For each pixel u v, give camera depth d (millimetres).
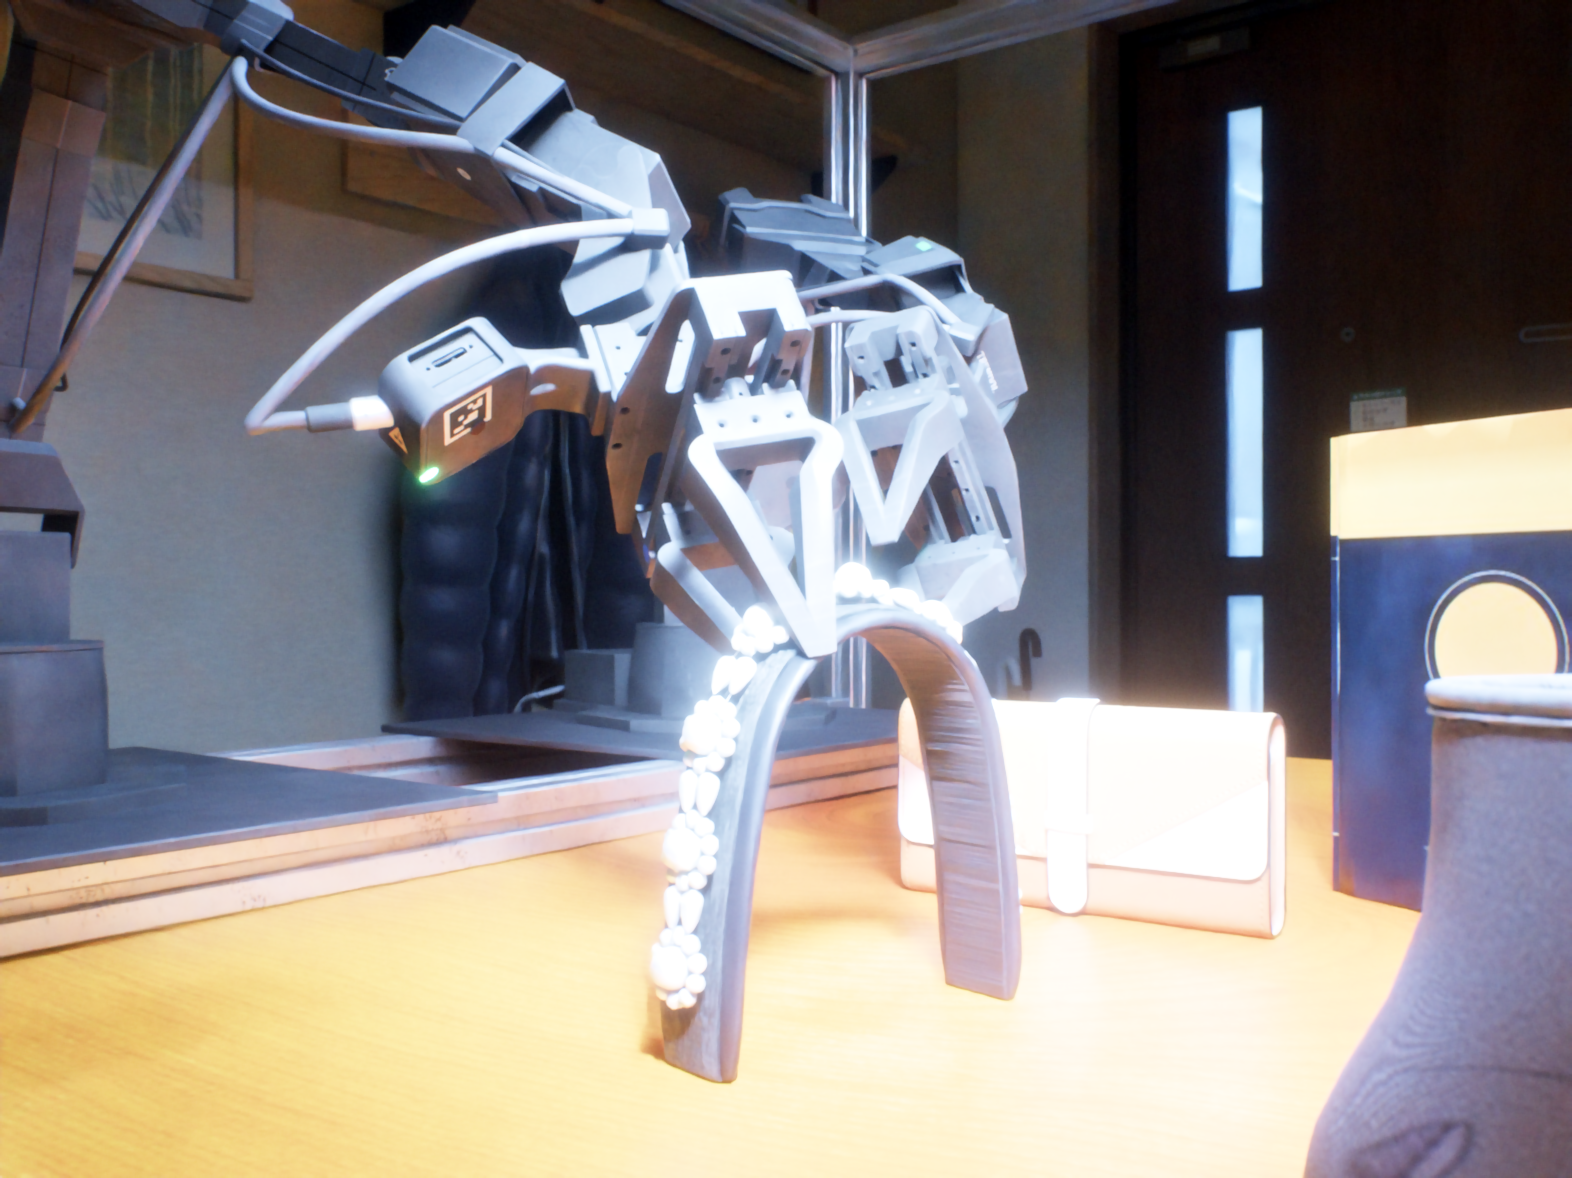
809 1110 434
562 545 2267
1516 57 2813
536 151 575
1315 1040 502
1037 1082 459
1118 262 3259
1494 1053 257
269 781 830
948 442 614
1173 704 3238
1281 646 3089
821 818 991
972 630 3373
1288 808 1037
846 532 1615
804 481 485
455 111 561
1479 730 260
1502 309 2826
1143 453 3286
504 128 552
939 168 3343
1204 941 643
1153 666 3268
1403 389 2938
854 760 1105
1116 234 3251
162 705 1868
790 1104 439
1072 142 3221
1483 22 2850
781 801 1033
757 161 2823
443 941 643
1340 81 3020
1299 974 588
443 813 794
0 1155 399
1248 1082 459
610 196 551
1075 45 3218
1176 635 3235
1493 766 258
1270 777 641
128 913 653
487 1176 385
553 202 575
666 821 937
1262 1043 498
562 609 2269
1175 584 3237
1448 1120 262
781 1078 463
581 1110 434
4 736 702
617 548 2291
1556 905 249
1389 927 670
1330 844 890
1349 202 3007
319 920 684
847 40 1609
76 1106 437
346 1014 532
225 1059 481
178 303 1887
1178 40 3195
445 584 2029
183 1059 481
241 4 646
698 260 2656
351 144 2072
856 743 1055
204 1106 437
